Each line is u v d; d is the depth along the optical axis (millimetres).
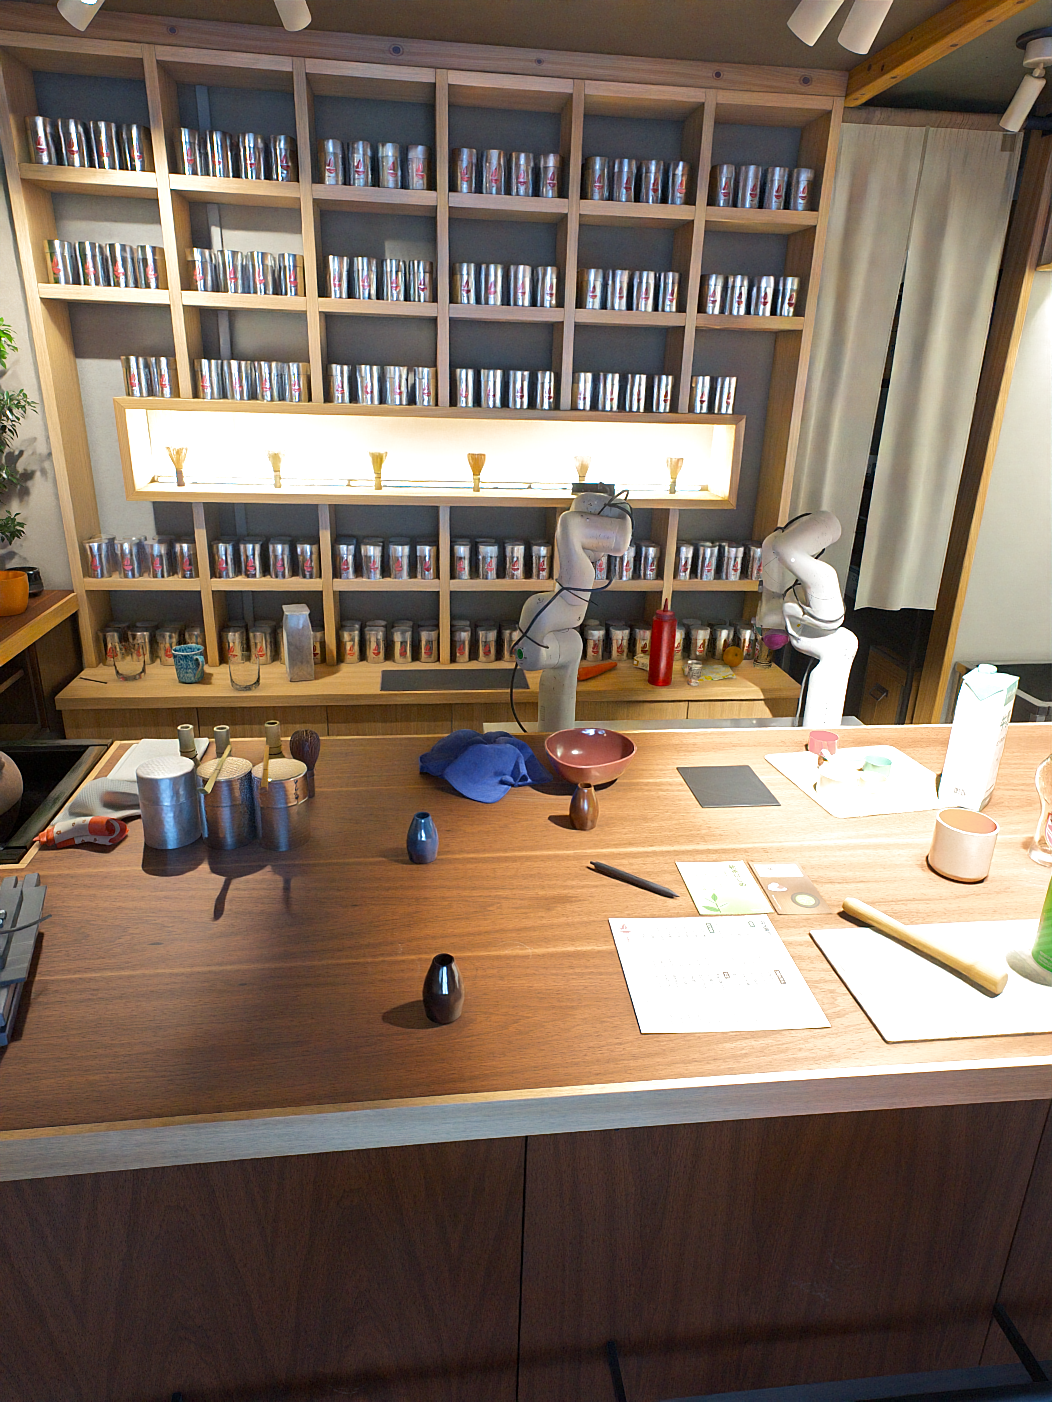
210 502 2676
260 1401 1326
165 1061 908
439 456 2759
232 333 2623
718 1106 910
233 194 2350
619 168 2428
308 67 2252
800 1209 1331
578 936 1124
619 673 2809
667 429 2817
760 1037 966
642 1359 1401
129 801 1386
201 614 2889
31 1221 1159
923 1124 1301
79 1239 1180
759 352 2827
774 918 1175
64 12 1744
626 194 2448
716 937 1131
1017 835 1411
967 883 1272
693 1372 1426
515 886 1226
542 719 2261
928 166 2626
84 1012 972
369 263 2426
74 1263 1192
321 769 1555
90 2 1568
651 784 1539
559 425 2771
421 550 2708
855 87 2368
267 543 2842
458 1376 1362
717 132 2600
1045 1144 1345
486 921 1148
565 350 2555
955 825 1322
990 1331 1480
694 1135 1254
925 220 2684
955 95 2587
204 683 2608
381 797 1462
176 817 1281
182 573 2643
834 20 2058
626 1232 1303
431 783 1516
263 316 2617
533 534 2938
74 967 1041
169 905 1161
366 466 2742
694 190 2480
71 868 1238
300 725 2599
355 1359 1322
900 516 2974
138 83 2389
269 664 2786
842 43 1685
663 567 2831
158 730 2551
